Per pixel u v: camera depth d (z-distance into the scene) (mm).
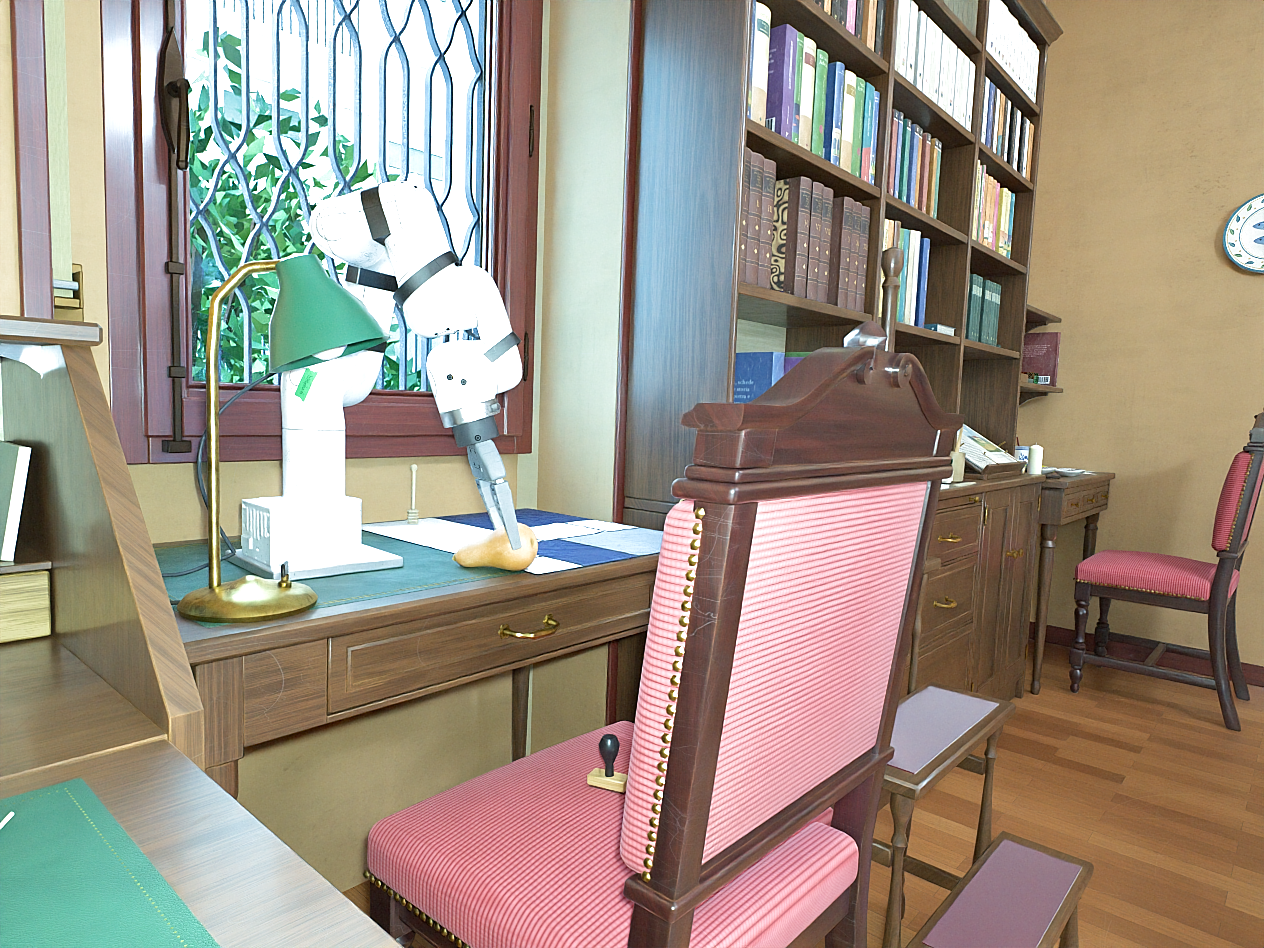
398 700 938
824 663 769
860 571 788
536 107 1687
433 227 1013
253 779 1407
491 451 1024
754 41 1431
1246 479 2510
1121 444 3287
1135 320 3234
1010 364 2758
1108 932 1524
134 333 1163
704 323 1458
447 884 837
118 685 607
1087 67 3307
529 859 842
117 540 593
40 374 720
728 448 584
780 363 1513
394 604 895
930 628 2048
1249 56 2955
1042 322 3347
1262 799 2095
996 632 2498
